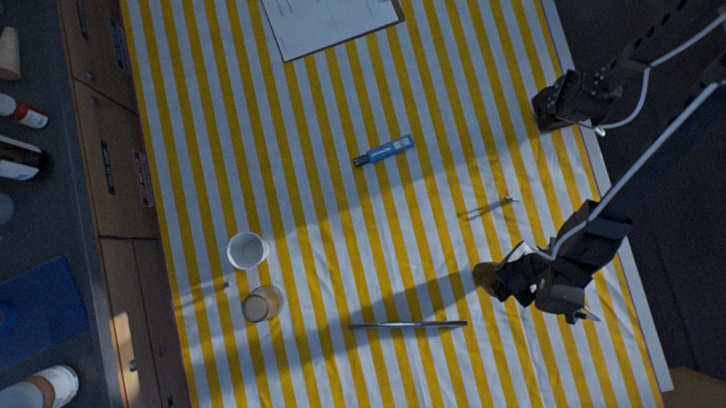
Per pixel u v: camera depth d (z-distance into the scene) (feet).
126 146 3.383
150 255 3.344
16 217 2.605
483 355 2.727
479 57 2.965
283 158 2.899
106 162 3.033
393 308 2.770
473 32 2.988
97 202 2.818
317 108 2.937
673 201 5.576
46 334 2.508
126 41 3.015
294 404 2.707
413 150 2.893
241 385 2.725
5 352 2.499
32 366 2.498
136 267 3.100
